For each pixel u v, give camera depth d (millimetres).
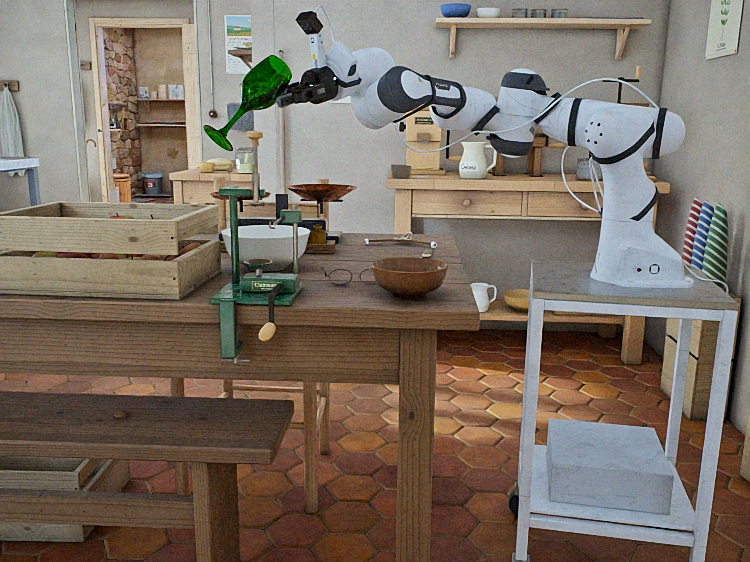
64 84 5618
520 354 3415
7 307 1306
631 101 3532
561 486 1644
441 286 1453
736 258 2650
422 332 1324
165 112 10283
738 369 2613
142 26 6938
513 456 2365
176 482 2028
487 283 3779
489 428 2576
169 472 2222
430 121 3308
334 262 1690
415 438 1373
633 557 1820
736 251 2652
